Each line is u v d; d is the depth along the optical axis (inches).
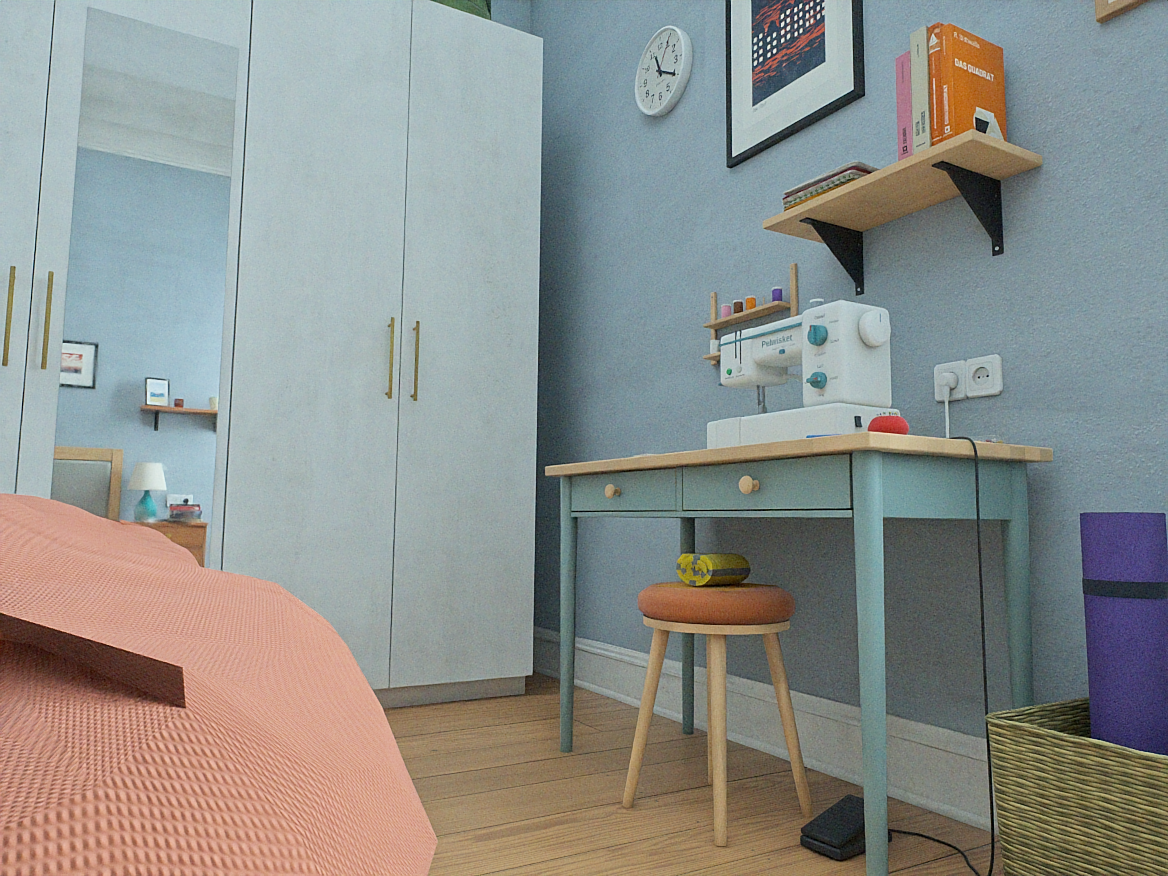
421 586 104.90
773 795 72.23
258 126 99.67
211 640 4.40
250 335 97.19
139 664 3.12
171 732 2.84
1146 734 49.61
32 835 2.35
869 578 52.80
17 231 86.57
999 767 49.41
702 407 99.56
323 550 99.27
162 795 2.60
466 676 106.87
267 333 98.16
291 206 100.82
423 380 107.34
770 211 91.38
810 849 60.38
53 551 5.47
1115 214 59.92
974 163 64.62
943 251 72.07
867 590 52.77
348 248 103.89
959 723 68.01
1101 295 60.40
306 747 3.11
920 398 73.16
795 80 88.45
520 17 148.14
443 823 64.68
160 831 2.48
